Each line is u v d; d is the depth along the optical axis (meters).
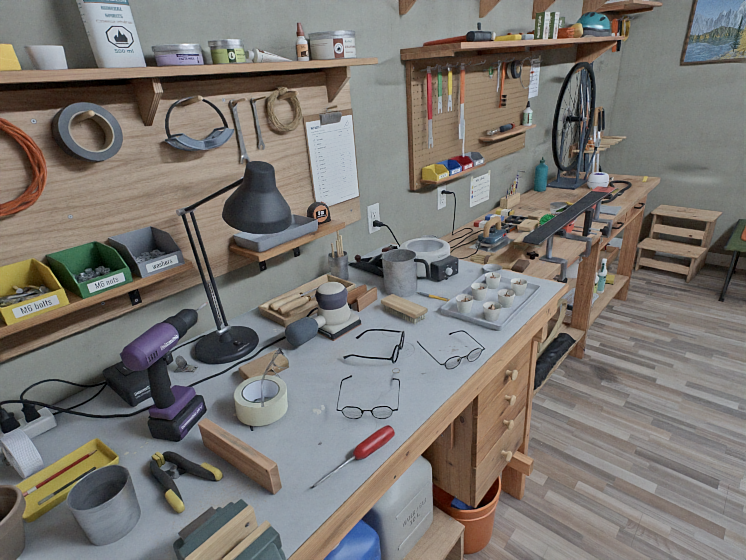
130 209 1.105
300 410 1.030
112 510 0.747
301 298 1.471
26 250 0.972
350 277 1.671
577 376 2.614
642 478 1.979
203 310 1.361
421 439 1.015
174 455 0.905
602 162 4.036
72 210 1.016
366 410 0.968
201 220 1.248
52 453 0.968
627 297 3.406
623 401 2.409
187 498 0.838
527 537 1.768
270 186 0.941
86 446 0.957
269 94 1.317
